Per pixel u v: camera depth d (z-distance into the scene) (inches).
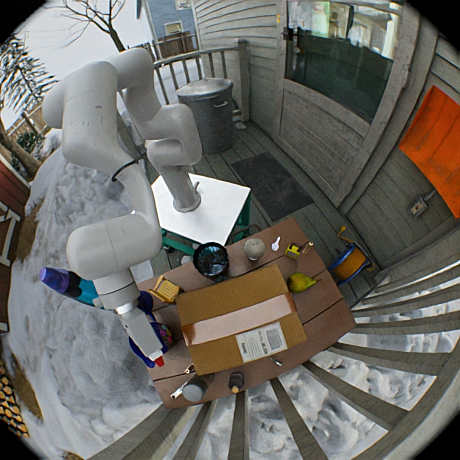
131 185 8.72
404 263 25.00
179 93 42.04
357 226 42.48
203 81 41.90
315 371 14.38
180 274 21.58
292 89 37.52
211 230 25.87
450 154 9.71
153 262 44.51
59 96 4.74
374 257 38.76
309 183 52.08
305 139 45.79
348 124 28.60
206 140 57.17
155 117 13.65
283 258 21.31
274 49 33.59
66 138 5.29
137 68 7.86
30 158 82.40
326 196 49.31
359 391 6.93
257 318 13.86
